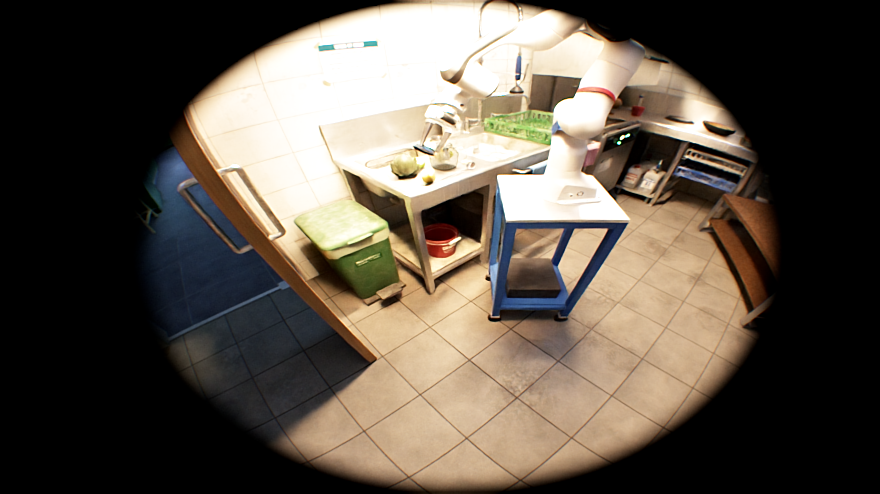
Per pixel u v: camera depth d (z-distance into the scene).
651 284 1.678
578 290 1.202
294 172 1.323
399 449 0.992
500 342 1.402
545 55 1.618
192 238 2.273
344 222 1.312
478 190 1.551
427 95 1.503
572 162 0.828
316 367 1.303
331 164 1.423
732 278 1.672
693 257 1.864
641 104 2.436
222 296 1.697
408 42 1.221
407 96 1.433
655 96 2.291
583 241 2.057
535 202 0.947
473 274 1.810
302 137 1.238
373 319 1.543
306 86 1.095
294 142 1.229
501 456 0.959
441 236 1.747
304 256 1.680
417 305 1.616
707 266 1.781
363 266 1.418
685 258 1.859
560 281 1.470
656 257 1.882
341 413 1.117
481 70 0.701
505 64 1.679
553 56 1.589
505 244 0.963
